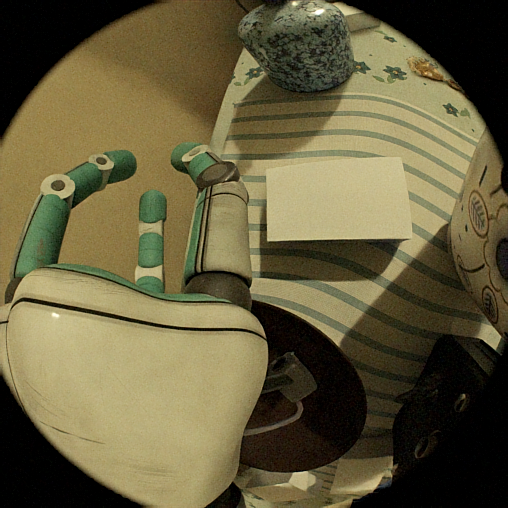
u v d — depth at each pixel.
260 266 0.174
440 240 0.105
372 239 0.109
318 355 0.139
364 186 0.108
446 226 0.102
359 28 0.104
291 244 0.161
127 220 0.225
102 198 0.187
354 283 0.137
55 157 0.122
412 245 0.117
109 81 0.132
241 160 0.181
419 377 0.102
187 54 0.196
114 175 0.094
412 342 0.113
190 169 0.093
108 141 0.169
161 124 0.221
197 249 0.056
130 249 0.239
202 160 0.088
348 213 0.113
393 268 0.124
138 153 0.210
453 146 0.089
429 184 0.107
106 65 0.116
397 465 0.052
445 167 0.097
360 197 0.109
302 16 0.064
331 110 0.140
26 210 0.110
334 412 0.120
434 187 0.105
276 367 0.101
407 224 0.096
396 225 0.099
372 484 0.078
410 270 0.118
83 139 0.142
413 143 0.109
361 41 0.110
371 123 0.125
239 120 0.183
